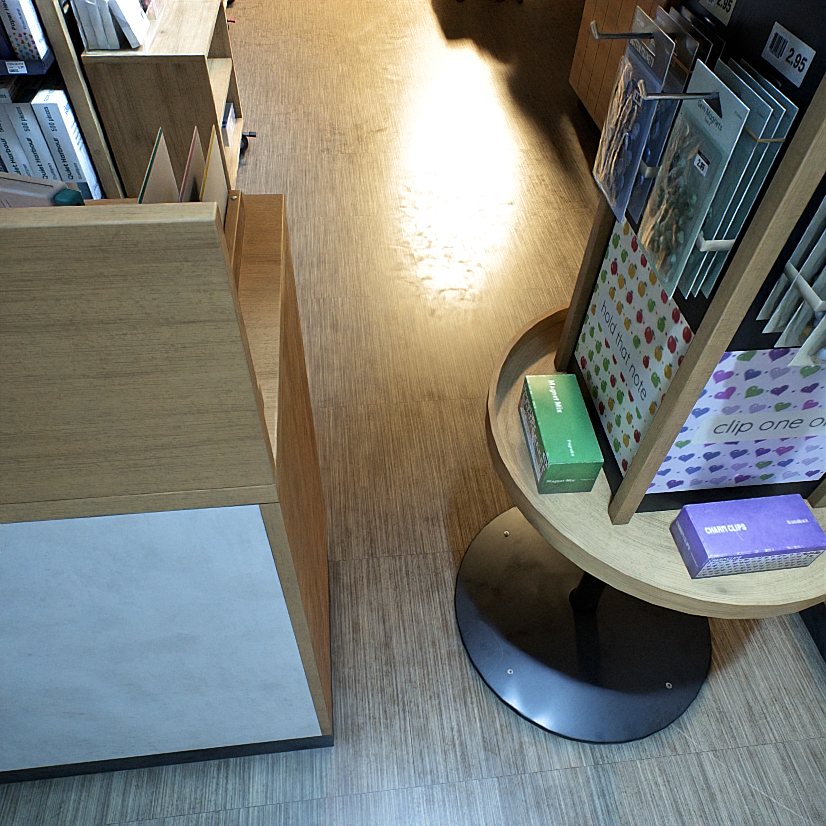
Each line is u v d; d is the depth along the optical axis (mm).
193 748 1082
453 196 2429
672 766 1178
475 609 1346
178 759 1130
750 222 521
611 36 556
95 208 341
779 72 476
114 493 513
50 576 600
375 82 3071
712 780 1165
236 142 2398
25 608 642
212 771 1148
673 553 782
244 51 3263
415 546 1455
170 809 1108
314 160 2570
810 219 494
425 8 3763
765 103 456
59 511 523
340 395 1749
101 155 1979
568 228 2313
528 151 2677
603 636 1304
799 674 1295
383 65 3205
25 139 1846
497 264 2159
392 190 2442
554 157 2651
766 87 483
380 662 1283
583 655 1281
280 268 717
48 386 417
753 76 497
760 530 743
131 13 1813
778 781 1167
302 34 3437
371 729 1202
